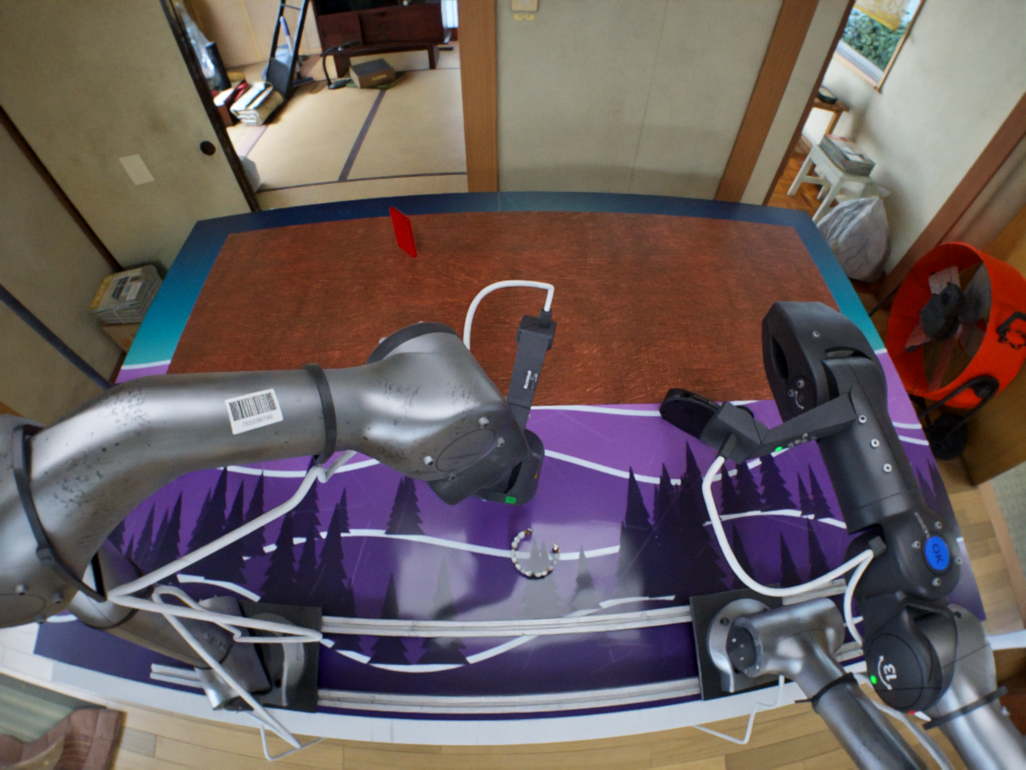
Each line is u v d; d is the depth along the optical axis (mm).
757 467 647
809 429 282
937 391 1352
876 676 241
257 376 174
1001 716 168
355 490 621
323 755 1071
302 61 3644
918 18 1470
